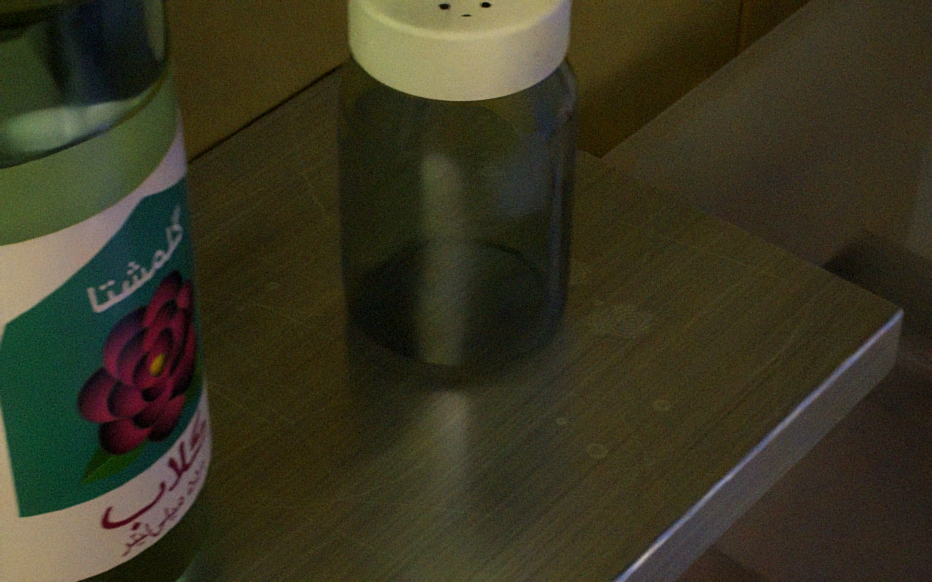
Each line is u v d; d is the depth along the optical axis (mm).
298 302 504
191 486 421
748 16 762
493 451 467
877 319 502
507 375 486
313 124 558
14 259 356
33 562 402
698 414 477
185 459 415
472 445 469
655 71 725
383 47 434
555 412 477
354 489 458
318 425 473
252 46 547
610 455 467
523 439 470
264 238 522
